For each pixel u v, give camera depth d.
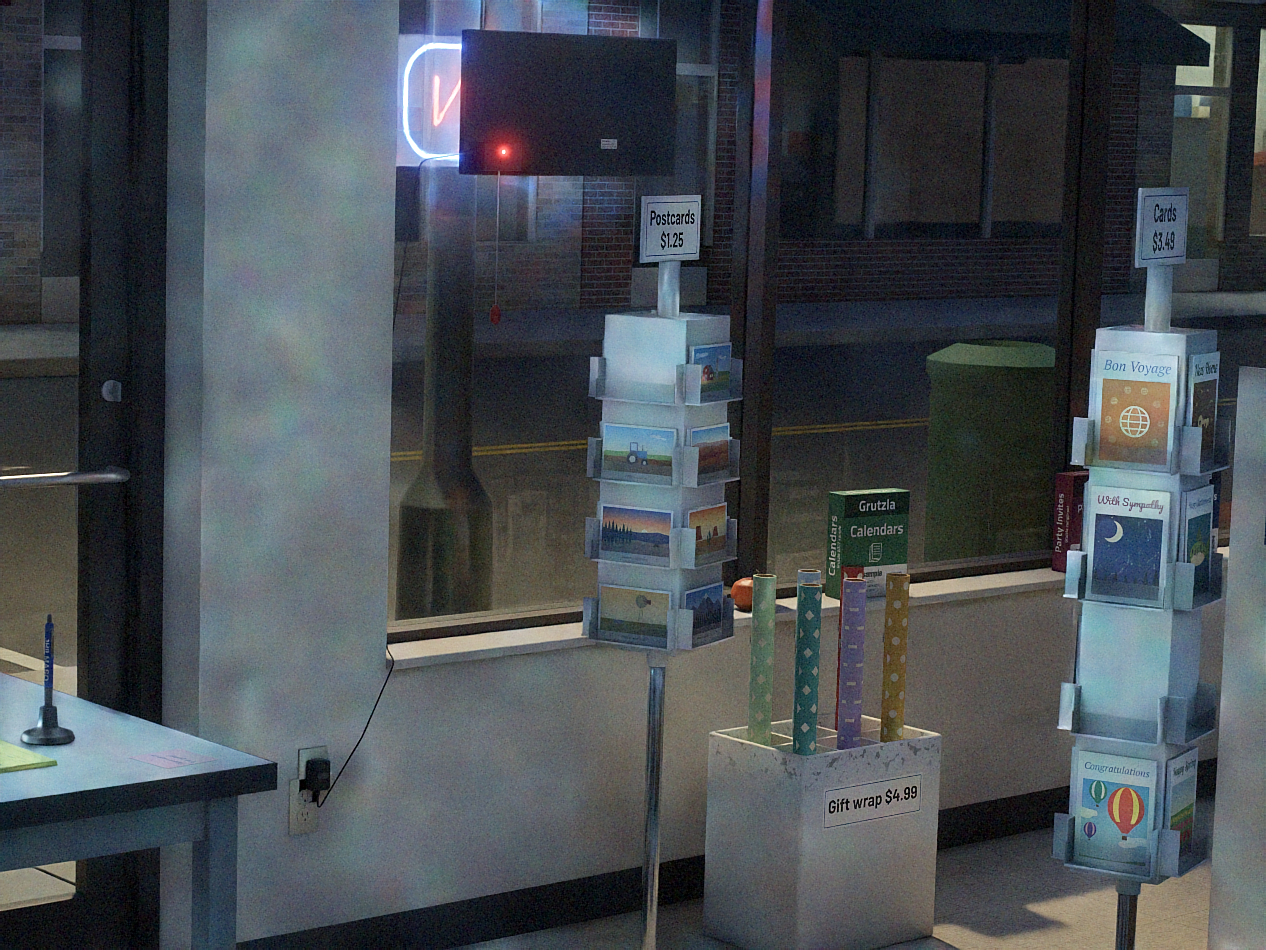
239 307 5.762
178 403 5.798
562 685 6.412
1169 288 4.595
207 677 5.811
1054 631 7.454
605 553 5.485
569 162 6.321
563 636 6.405
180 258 5.762
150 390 5.810
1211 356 4.602
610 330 5.451
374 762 6.103
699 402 5.378
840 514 6.981
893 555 7.072
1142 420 4.556
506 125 6.199
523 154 6.237
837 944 6.296
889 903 6.388
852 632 6.309
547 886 6.444
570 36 6.284
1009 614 7.336
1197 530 4.610
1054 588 7.435
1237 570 5.985
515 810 6.365
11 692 3.855
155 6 5.719
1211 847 7.367
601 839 6.536
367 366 5.978
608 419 5.471
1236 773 6.017
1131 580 4.586
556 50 6.263
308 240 5.850
